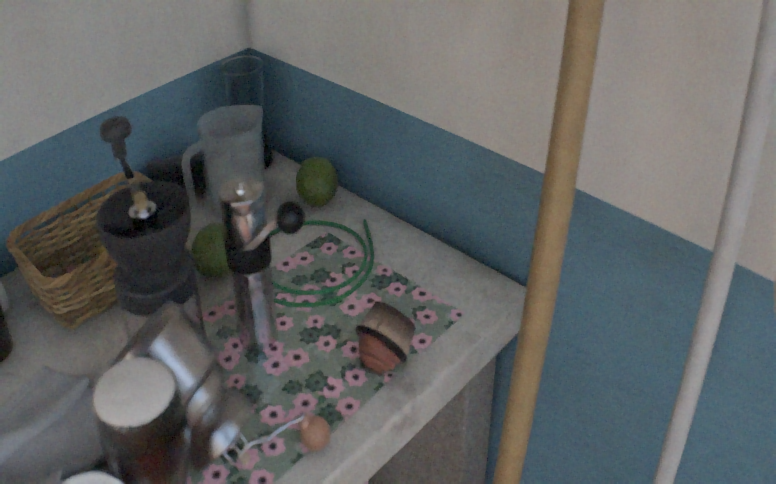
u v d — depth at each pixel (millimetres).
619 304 878
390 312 822
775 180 682
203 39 1141
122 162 802
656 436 909
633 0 723
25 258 885
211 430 697
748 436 807
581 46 631
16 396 813
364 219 1074
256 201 782
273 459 751
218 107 1208
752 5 637
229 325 910
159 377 602
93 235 1024
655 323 850
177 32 1100
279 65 1175
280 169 1199
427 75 963
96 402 584
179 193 780
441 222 1047
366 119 1078
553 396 1016
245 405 723
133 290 751
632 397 915
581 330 937
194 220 1091
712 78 693
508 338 947
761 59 556
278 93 1205
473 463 1099
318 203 1090
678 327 828
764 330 748
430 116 986
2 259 992
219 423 699
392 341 811
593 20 622
